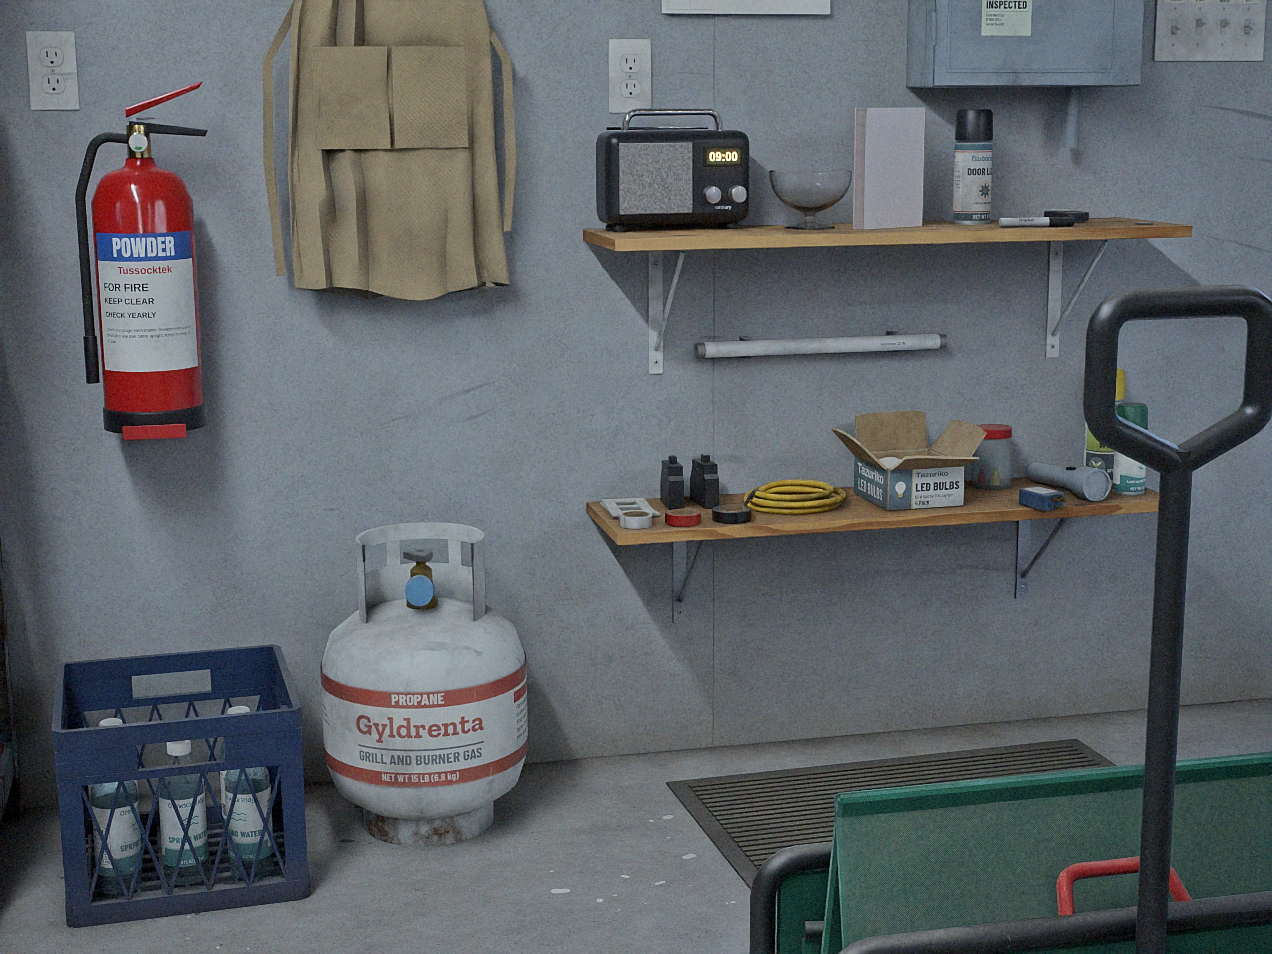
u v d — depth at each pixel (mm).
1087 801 1401
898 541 3161
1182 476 1230
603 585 3052
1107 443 1219
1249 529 3318
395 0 2712
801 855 1446
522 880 2617
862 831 1359
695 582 3089
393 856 2704
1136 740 3177
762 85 2948
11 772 2815
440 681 2641
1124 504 2979
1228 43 3116
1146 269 3169
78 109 2711
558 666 3062
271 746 2503
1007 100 3049
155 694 2913
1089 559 3254
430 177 2772
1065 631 3271
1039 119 3069
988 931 1305
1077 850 1398
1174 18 3084
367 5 2721
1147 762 1279
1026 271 3118
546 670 3058
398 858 2697
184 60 2736
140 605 2880
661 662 3103
